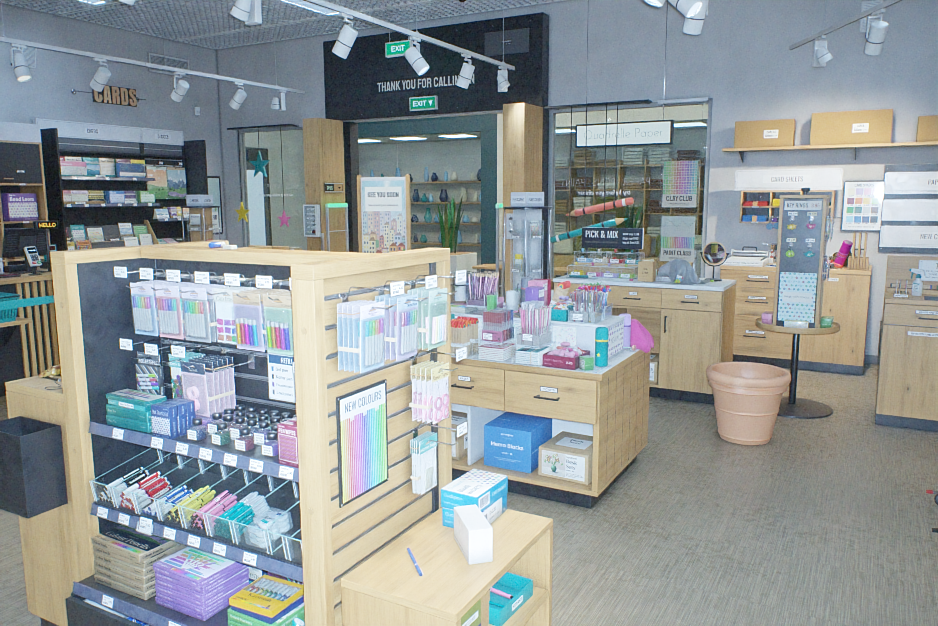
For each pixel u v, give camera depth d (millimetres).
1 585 2967
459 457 4037
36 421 2403
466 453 4097
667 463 4280
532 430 3831
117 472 2411
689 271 5531
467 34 8094
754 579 2984
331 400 1893
